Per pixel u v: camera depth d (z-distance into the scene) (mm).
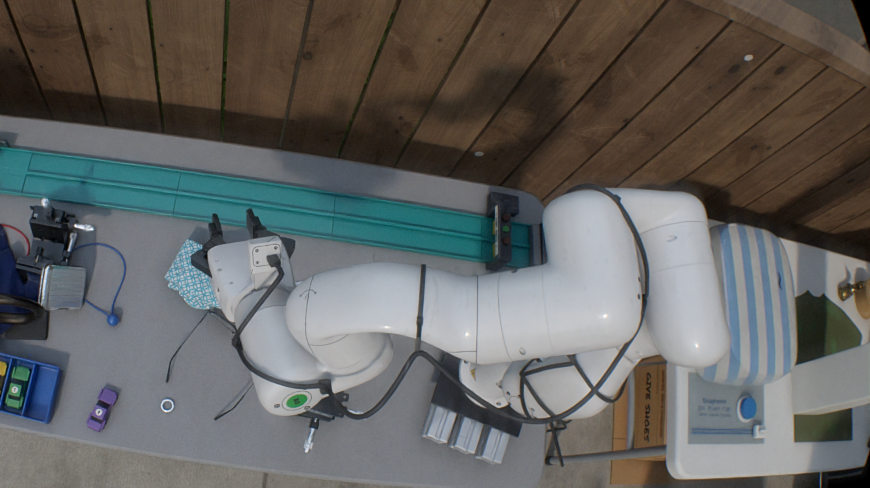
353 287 578
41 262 1089
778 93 973
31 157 1200
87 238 1157
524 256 1191
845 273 1243
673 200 509
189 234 1171
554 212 525
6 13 1173
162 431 1055
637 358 652
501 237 1130
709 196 1417
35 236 1121
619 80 1090
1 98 1497
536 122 1287
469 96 1246
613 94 1135
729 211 1465
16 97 1486
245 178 1213
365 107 1349
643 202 504
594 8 930
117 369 1084
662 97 1102
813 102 957
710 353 481
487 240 1189
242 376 1093
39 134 1221
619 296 473
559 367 670
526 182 1545
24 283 1123
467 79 1194
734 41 891
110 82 1384
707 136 1180
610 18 941
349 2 1045
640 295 484
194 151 1226
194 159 1220
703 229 507
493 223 1194
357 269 592
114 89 1410
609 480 1769
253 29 1153
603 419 1833
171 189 1193
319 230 1183
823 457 1076
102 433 1047
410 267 577
